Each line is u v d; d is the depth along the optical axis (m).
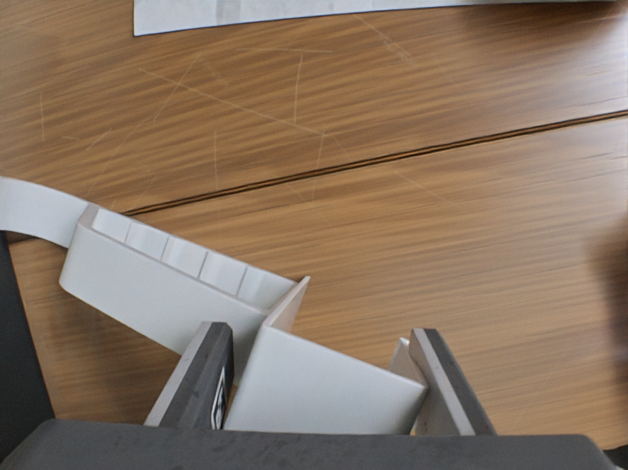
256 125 0.218
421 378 0.115
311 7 0.213
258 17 0.215
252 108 0.218
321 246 0.217
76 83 0.225
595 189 0.206
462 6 0.209
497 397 0.213
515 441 0.071
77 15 0.224
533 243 0.209
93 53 0.224
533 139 0.208
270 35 0.217
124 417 0.228
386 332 0.216
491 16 0.208
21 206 0.212
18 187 0.208
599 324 0.208
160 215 0.223
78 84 0.225
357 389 0.110
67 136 0.226
